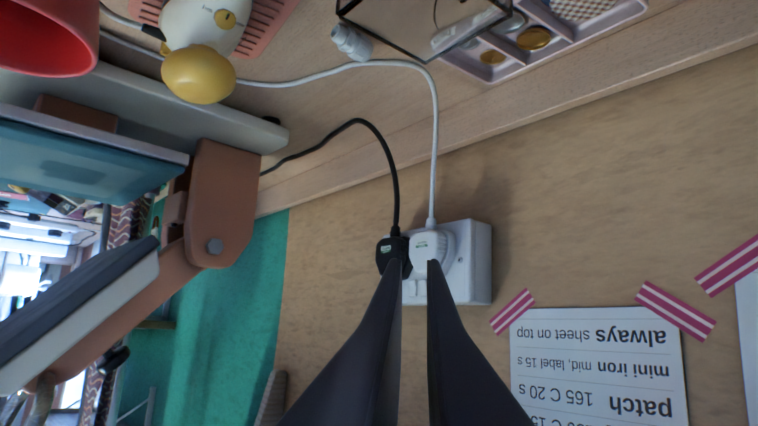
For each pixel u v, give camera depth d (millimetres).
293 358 801
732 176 360
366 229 707
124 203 716
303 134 698
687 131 390
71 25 310
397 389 119
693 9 388
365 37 454
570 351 429
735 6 366
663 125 405
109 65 515
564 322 438
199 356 1133
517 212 502
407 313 604
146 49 506
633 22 424
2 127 457
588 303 427
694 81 393
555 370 436
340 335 709
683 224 380
